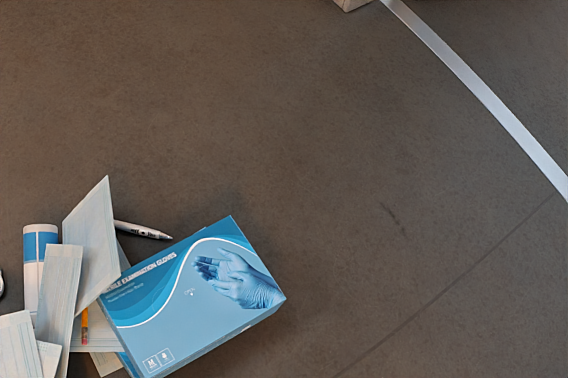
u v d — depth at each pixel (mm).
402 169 784
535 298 699
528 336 679
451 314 699
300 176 785
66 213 777
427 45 873
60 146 818
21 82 867
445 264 726
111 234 621
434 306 704
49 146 819
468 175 776
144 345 583
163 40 887
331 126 815
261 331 704
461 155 790
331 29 889
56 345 589
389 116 819
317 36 883
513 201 757
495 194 763
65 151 814
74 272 607
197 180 788
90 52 884
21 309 728
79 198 785
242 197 776
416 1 915
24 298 700
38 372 574
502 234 738
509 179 772
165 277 612
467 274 718
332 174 784
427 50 870
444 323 695
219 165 796
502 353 673
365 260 734
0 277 731
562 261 717
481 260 725
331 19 898
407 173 781
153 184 788
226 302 601
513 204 756
